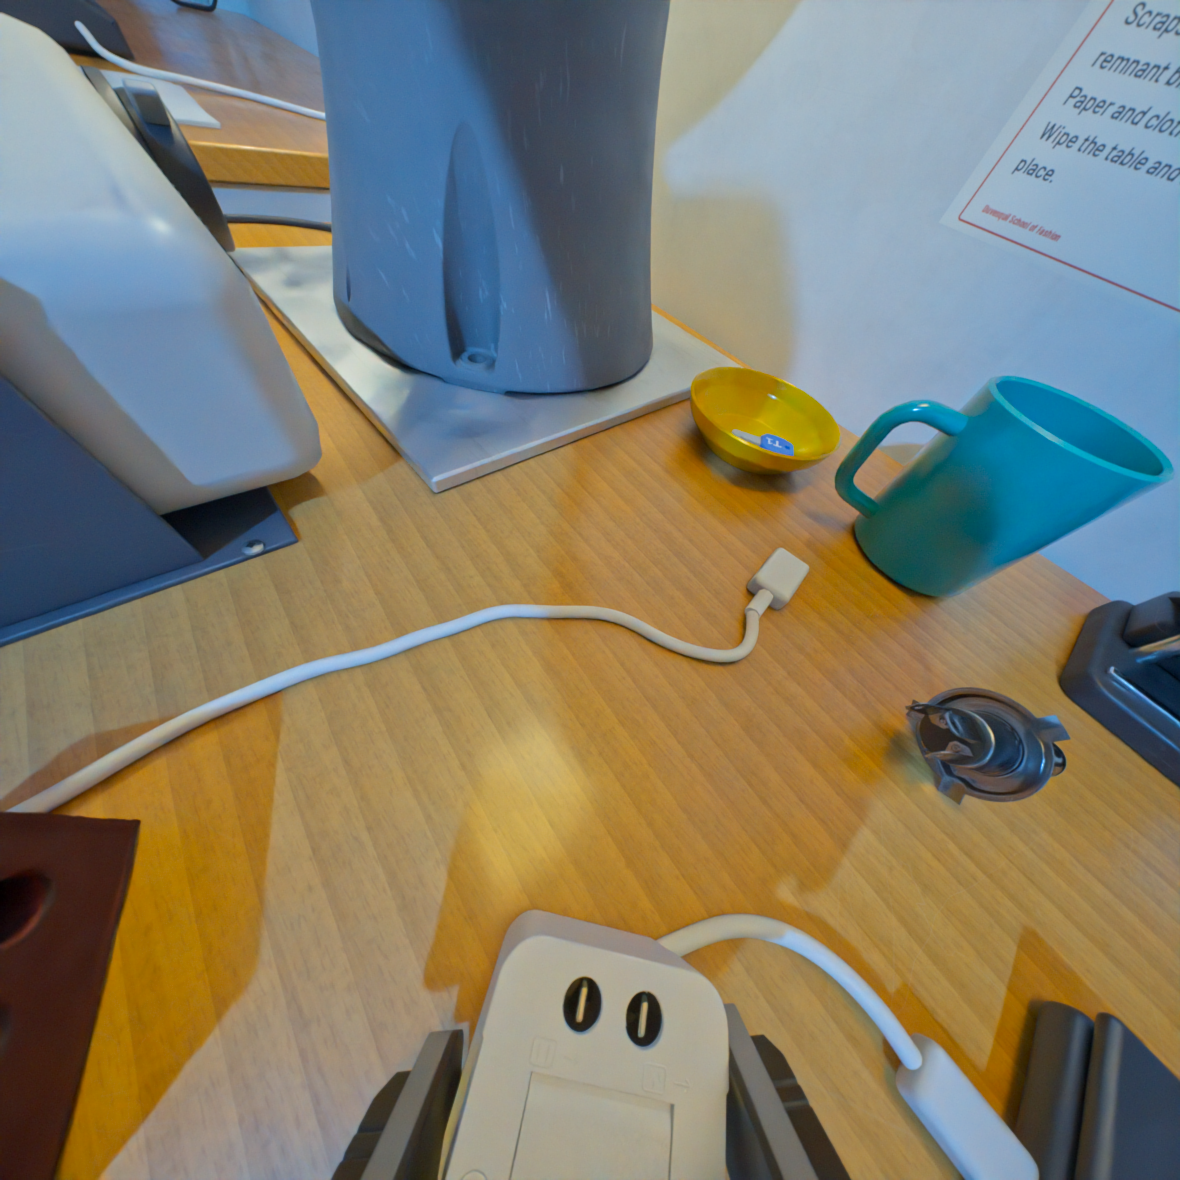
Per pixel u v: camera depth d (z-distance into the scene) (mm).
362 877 110
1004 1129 96
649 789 138
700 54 297
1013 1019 120
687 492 240
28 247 89
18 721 114
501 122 170
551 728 143
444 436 209
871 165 258
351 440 208
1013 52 203
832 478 283
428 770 128
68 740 114
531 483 217
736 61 284
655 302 423
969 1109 97
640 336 277
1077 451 151
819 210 288
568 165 187
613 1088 69
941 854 145
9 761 109
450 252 202
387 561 170
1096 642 213
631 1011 80
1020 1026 120
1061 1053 108
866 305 294
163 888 101
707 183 334
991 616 229
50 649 126
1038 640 225
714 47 289
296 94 475
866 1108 103
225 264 112
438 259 201
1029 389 195
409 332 224
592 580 186
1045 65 198
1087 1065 105
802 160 282
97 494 117
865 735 167
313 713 131
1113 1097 97
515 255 201
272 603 149
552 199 192
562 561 189
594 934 91
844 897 130
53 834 86
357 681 139
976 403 180
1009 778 143
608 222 213
